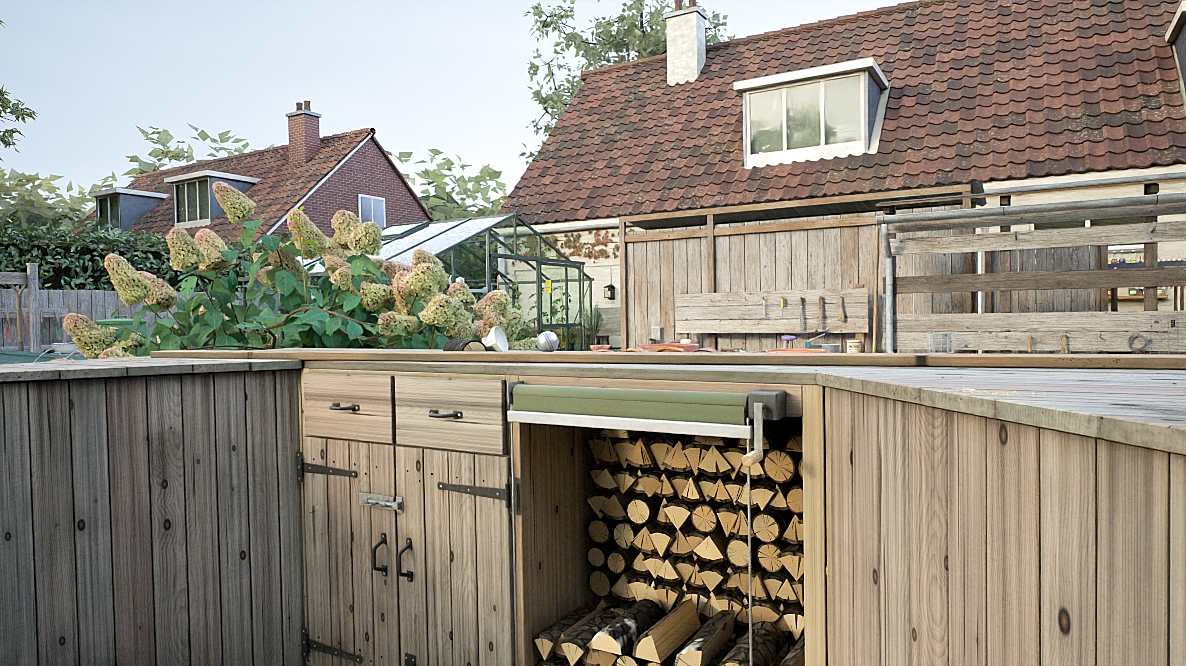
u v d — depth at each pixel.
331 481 2.342
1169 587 0.828
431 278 3.265
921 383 1.278
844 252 6.705
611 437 2.222
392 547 2.212
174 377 2.276
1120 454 0.881
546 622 2.119
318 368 2.392
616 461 2.195
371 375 2.237
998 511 1.082
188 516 2.298
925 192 6.311
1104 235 5.181
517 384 1.950
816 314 6.623
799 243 6.910
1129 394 1.071
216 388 2.330
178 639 2.290
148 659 2.253
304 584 2.457
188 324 4.146
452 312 3.133
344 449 2.307
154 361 2.454
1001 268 5.525
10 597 2.094
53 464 2.137
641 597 2.172
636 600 2.257
